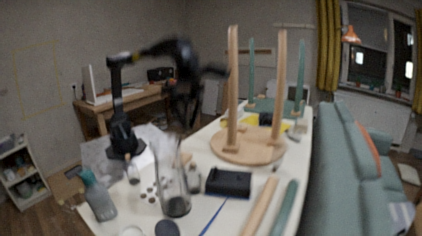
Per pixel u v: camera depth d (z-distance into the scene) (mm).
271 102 1207
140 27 2253
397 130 1419
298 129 769
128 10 1996
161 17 2516
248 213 389
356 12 1462
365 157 423
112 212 364
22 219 827
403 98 1302
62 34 1373
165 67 2644
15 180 898
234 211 400
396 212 416
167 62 2884
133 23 2134
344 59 1875
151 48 444
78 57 1632
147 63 2539
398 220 366
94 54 1798
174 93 346
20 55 1016
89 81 1358
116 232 330
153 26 2441
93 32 1695
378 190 276
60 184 1405
